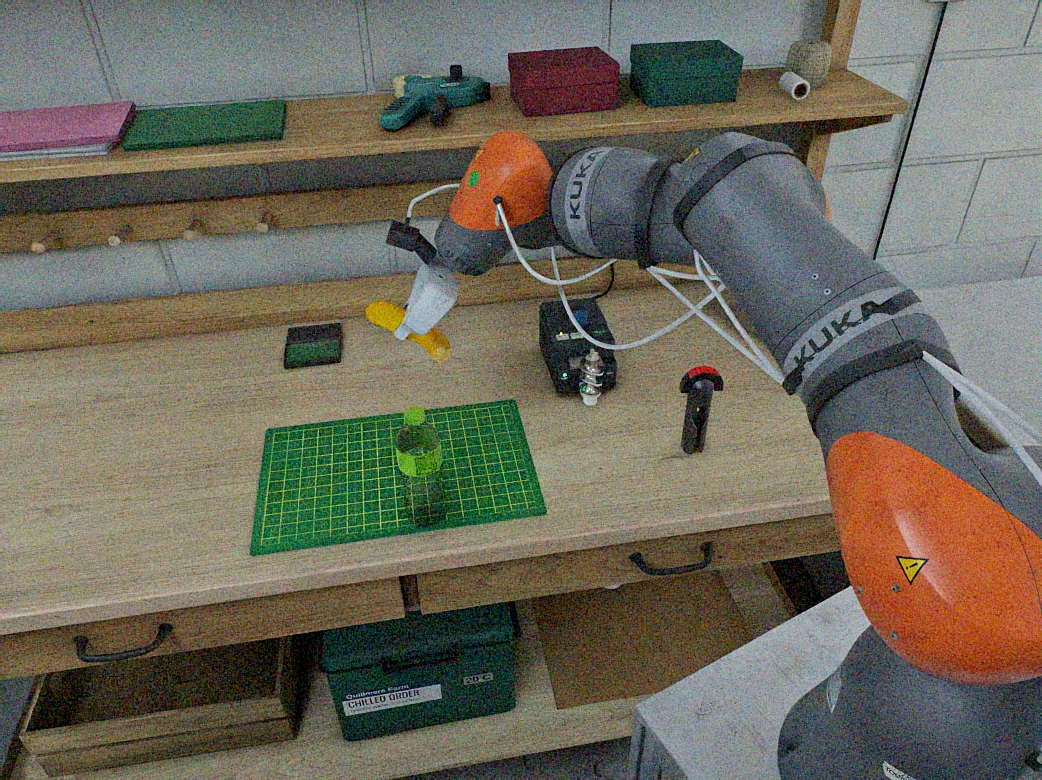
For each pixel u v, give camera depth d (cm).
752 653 98.3
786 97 139.4
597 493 125.9
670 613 194.6
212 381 152.4
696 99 136.6
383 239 165.4
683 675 180.8
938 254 193.2
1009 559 55.2
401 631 157.1
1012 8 159.6
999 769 68.0
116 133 122.7
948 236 190.4
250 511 124.0
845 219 182.5
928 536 57.5
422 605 125.9
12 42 132.8
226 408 145.4
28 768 165.8
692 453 133.3
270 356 159.0
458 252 112.3
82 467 133.0
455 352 159.1
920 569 57.0
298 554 116.7
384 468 131.0
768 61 157.3
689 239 80.9
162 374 154.6
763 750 88.2
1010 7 159.4
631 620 193.1
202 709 158.5
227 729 163.8
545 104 132.4
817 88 143.4
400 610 125.6
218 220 152.3
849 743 75.8
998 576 55.0
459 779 180.4
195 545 118.4
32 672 119.2
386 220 163.4
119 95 140.7
